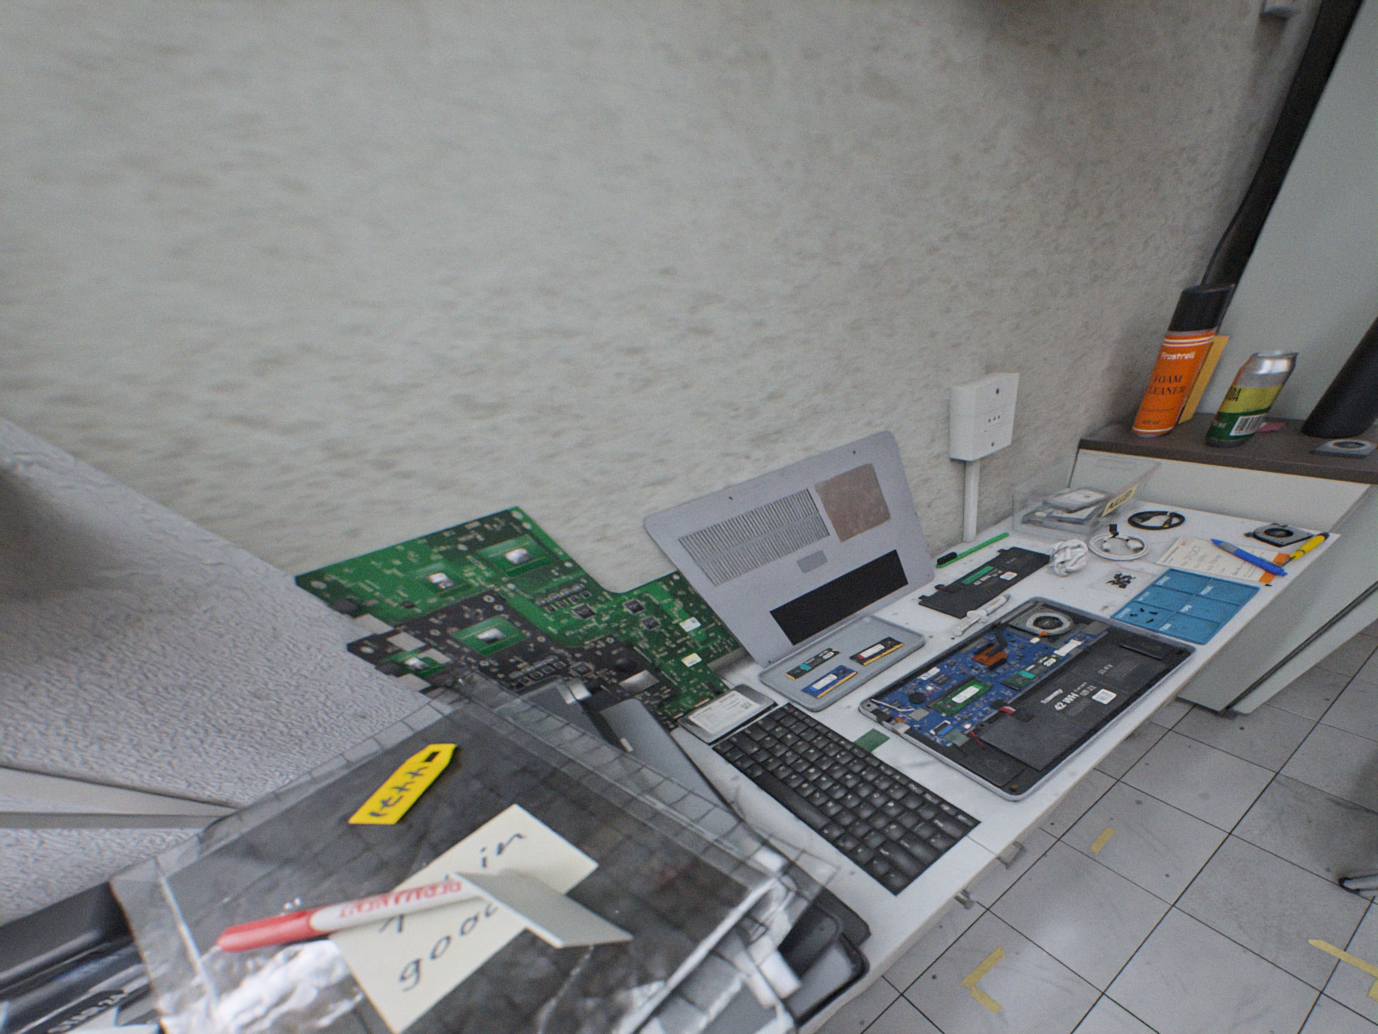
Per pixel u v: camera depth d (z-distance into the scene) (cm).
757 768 42.7
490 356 26.0
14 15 14.6
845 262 34.5
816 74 27.0
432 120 20.3
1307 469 57.5
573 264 25.8
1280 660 101.5
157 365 19.9
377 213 20.9
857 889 34.1
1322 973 83.9
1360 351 54.4
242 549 24.9
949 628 55.0
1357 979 82.7
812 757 42.9
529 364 27.3
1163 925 92.2
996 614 56.0
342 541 27.1
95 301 18.2
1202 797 110.6
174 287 19.0
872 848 35.8
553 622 36.5
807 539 50.0
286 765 32.6
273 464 23.7
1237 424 60.0
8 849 26.5
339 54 18.1
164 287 18.9
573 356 28.3
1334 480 56.9
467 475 28.7
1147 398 65.3
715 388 34.5
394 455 26.2
